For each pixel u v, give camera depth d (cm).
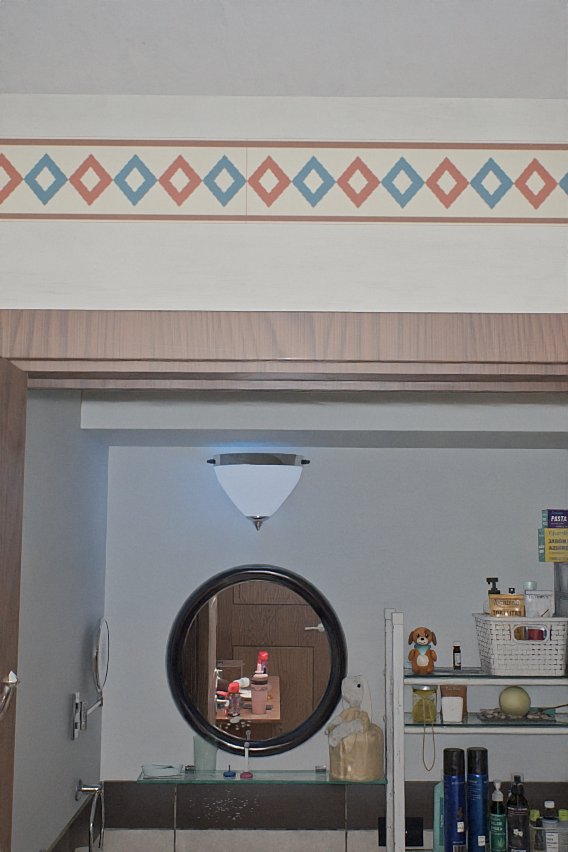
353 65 110.0
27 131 116.7
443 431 237.5
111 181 116.1
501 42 104.9
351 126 117.2
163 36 104.0
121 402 236.1
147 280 114.8
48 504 202.8
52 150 116.4
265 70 111.3
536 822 250.9
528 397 237.4
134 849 262.8
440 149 117.0
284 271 115.1
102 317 113.0
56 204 115.7
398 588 272.3
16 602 107.9
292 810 264.4
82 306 114.4
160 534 273.3
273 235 115.6
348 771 253.2
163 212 115.7
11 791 106.3
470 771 253.4
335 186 116.3
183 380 117.9
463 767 252.2
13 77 113.2
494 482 275.9
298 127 117.2
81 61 109.4
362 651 270.2
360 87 115.3
